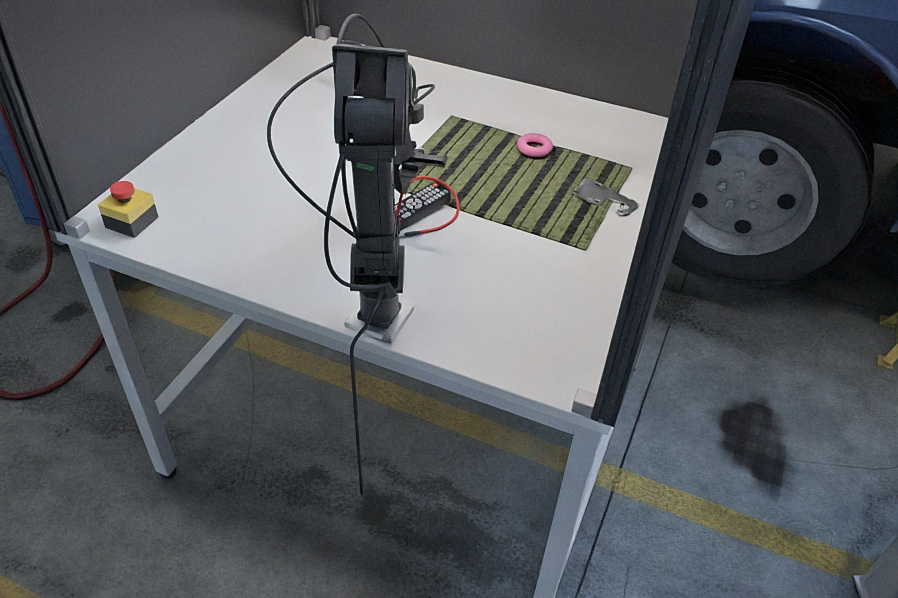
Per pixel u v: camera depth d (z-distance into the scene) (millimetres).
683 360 2287
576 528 1634
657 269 920
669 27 1631
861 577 1794
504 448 2039
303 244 1394
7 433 2009
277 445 2019
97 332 2277
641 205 1517
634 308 980
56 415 2057
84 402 2092
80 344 2241
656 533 1877
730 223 2262
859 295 2522
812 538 1881
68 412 2066
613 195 1522
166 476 1924
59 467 1943
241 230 1416
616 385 1070
